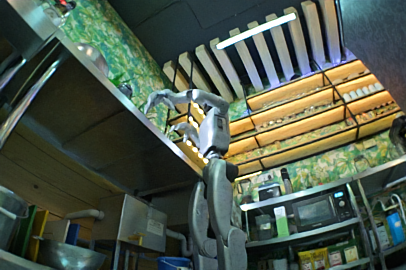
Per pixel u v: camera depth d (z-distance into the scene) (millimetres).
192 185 1374
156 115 2842
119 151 1106
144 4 2565
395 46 496
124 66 2475
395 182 1576
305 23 2733
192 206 971
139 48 2949
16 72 431
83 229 1038
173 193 1413
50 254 436
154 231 989
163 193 1457
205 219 947
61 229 672
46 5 1472
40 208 855
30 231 560
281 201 1621
